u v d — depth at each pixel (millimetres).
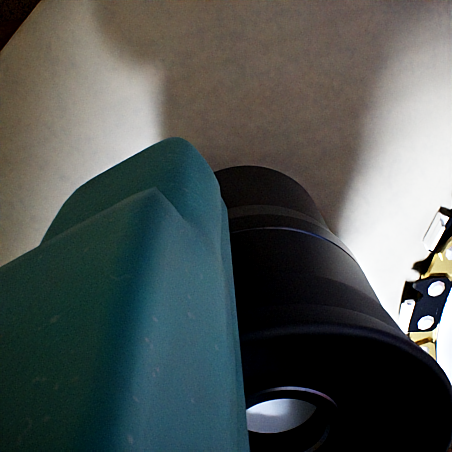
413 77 87
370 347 51
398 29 83
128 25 81
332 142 92
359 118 90
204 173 54
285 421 59
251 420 59
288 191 83
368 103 89
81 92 85
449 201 98
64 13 79
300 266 55
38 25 79
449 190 97
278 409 58
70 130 88
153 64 84
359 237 101
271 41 83
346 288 52
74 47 81
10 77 83
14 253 98
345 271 58
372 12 82
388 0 81
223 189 82
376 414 55
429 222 100
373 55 85
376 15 82
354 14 82
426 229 101
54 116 87
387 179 96
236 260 57
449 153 94
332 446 58
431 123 91
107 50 82
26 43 80
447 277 102
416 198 98
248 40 83
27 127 87
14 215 94
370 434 57
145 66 84
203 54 83
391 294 108
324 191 96
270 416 58
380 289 107
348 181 95
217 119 89
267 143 91
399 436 57
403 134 92
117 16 80
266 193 79
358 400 54
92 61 83
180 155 53
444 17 82
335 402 52
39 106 86
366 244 102
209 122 89
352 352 51
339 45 84
